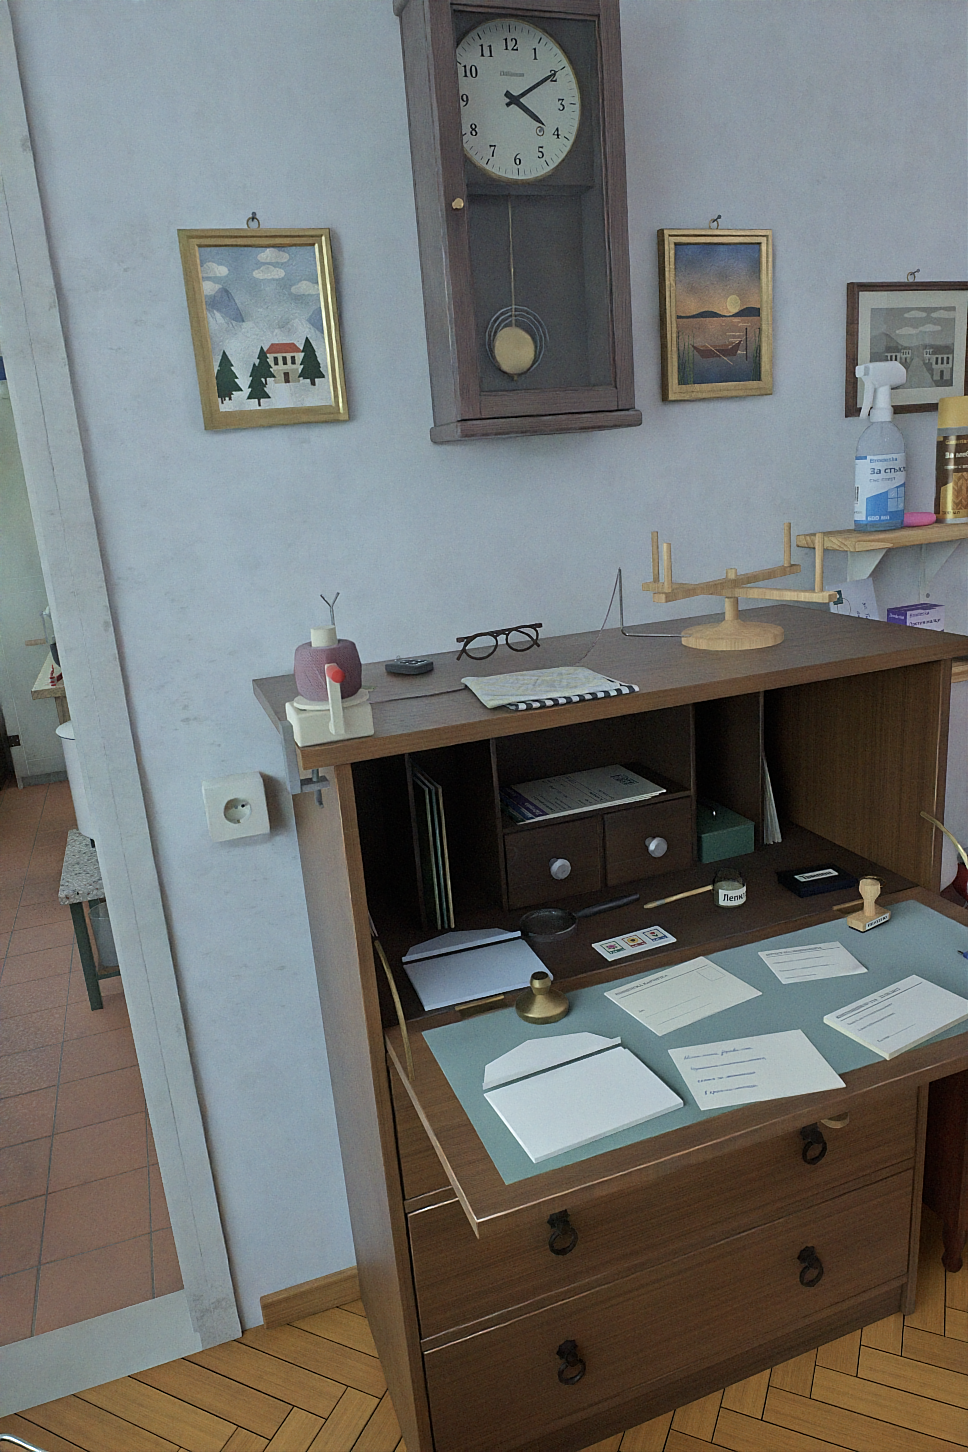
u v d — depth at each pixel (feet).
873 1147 4.633
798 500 5.295
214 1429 4.712
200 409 4.168
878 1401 4.585
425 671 4.276
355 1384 4.899
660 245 4.675
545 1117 3.042
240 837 4.513
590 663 4.198
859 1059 3.227
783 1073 3.180
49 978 9.333
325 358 4.264
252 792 4.485
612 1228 4.178
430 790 4.236
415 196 4.245
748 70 4.660
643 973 3.875
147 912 4.535
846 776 4.809
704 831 4.839
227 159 3.988
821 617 4.838
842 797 4.863
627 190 4.590
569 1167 2.847
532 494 4.766
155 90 3.845
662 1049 3.372
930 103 5.034
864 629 4.460
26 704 15.251
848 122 4.899
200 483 4.235
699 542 5.143
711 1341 4.552
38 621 15.045
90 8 3.708
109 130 3.822
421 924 4.368
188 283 3.994
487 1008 3.714
